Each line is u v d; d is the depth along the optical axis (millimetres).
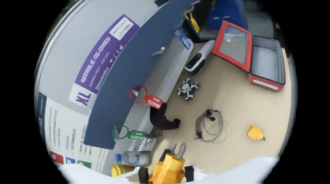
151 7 326
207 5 696
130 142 435
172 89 495
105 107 148
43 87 120
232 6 381
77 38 184
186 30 566
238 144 200
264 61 213
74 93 127
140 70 180
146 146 378
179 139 349
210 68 396
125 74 162
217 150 237
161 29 185
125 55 152
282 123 109
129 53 156
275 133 119
